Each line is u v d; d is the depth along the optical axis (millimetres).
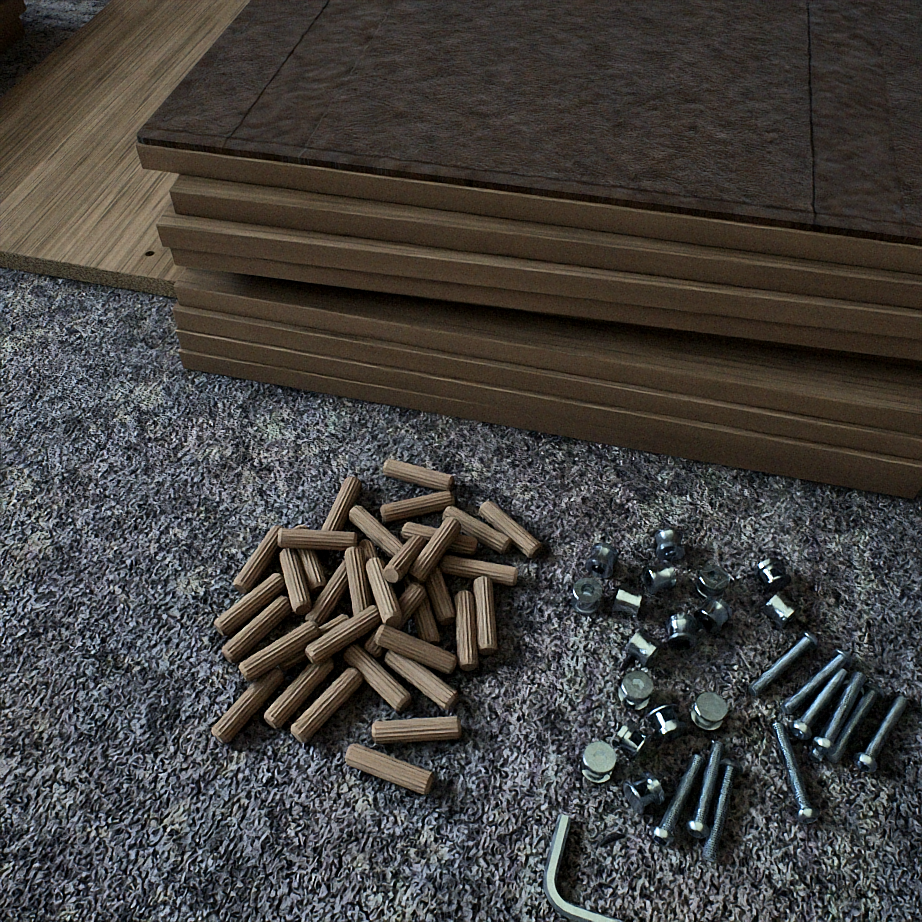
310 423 532
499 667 431
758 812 388
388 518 480
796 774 392
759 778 397
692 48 534
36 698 422
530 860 376
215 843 381
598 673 429
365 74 515
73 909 364
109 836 383
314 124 481
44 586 461
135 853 378
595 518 487
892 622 446
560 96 499
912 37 543
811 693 417
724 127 479
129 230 627
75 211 641
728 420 485
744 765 401
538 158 460
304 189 474
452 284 478
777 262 436
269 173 472
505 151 464
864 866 374
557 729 412
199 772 400
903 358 458
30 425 531
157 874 373
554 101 496
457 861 376
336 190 470
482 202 455
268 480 505
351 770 400
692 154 462
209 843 381
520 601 454
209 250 489
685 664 432
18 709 419
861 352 460
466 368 505
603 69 519
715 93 501
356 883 371
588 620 447
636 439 511
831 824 385
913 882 370
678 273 449
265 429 529
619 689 422
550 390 502
